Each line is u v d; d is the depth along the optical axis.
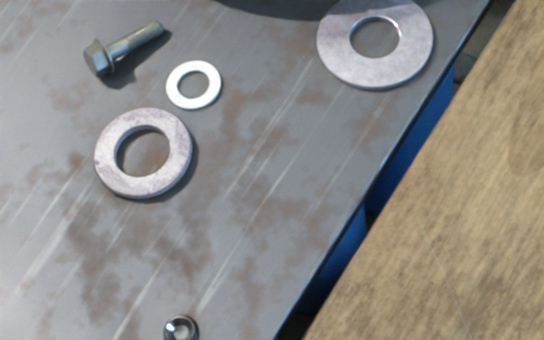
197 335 0.447
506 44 0.494
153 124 0.473
